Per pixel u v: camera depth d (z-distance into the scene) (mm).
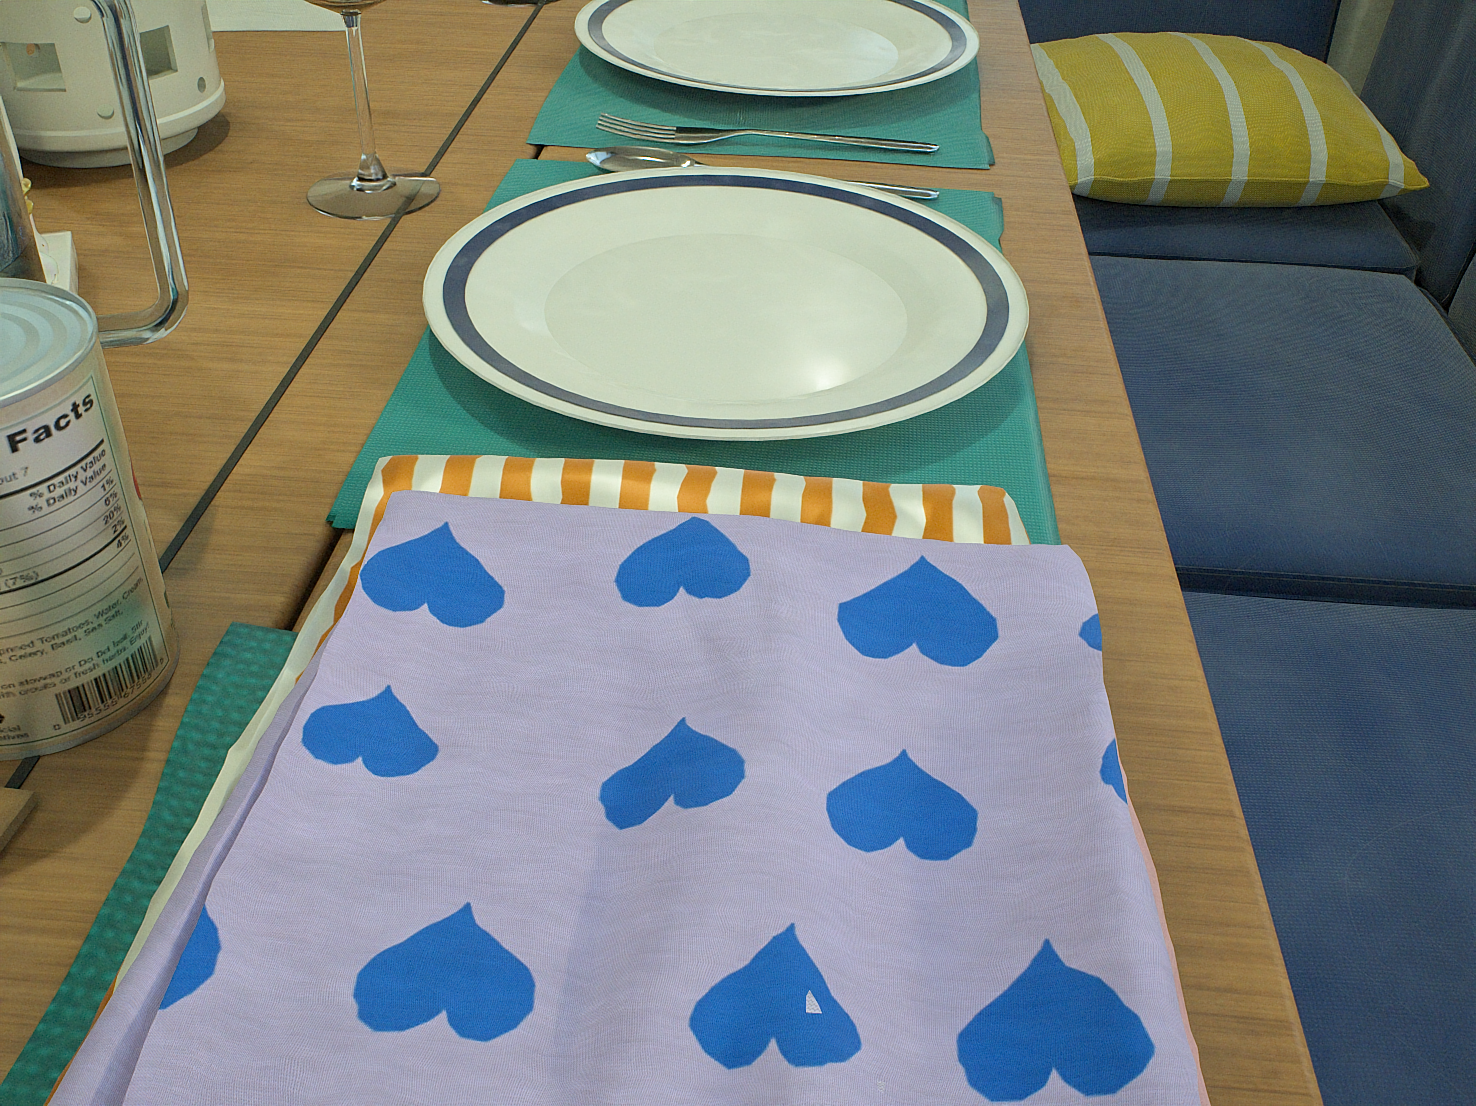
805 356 608
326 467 541
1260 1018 357
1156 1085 291
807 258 687
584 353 604
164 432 559
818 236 701
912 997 325
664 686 406
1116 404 600
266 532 507
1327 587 994
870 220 703
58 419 373
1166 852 400
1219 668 870
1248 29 1679
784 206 716
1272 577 988
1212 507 1018
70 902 373
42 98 730
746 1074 305
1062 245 728
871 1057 309
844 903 341
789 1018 309
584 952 336
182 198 742
